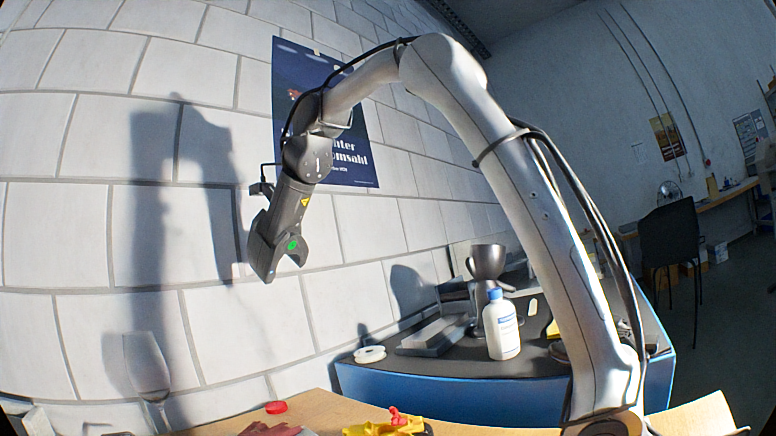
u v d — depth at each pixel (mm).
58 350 167
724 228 1464
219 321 486
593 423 105
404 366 516
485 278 609
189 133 540
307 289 684
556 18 2965
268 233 439
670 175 2101
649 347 211
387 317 862
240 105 672
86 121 318
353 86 330
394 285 934
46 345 144
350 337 732
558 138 3171
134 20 408
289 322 614
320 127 390
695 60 1540
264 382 505
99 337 262
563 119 3105
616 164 2638
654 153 2252
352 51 1174
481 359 454
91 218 315
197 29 589
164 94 494
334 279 759
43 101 202
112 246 345
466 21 3192
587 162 2913
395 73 298
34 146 193
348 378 583
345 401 476
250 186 522
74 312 233
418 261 1075
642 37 2095
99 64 335
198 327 445
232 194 607
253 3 778
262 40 780
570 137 3056
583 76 2842
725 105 1303
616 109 2576
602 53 2590
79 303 249
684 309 1191
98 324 271
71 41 243
